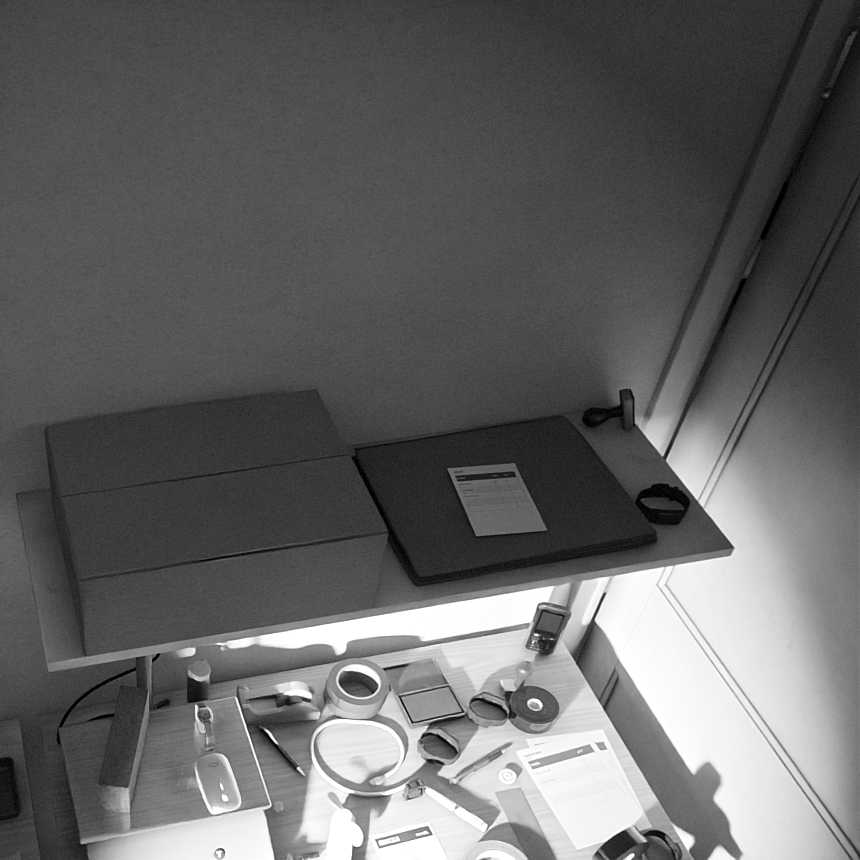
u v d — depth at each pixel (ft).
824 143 4.679
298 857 5.844
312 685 6.688
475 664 6.798
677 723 6.445
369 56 4.085
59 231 4.337
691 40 4.317
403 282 4.877
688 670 6.253
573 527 5.042
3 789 6.180
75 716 6.532
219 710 6.130
